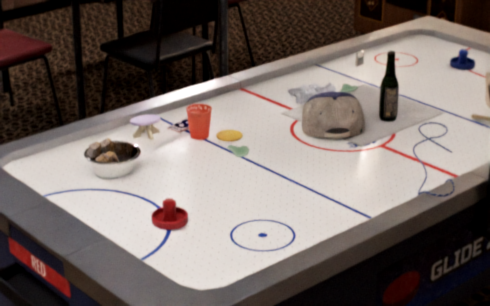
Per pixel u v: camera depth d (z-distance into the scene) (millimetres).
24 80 5799
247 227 2624
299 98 3414
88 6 7176
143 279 2334
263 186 2841
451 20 5862
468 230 2835
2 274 2655
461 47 3960
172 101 3352
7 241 2666
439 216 2699
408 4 6074
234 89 3523
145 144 3106
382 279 2617
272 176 2900
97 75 5866
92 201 2758
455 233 2792
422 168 2945
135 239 2566
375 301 2628
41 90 5649
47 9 7069
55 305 2549
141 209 2715
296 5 7171
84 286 2378
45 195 2790
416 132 3187
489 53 3892
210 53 6214
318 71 3700
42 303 2566
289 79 3623
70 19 6890
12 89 5667
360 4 6381
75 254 2437
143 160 3000
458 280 2886
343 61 3801
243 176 2900
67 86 5704
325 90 3444
